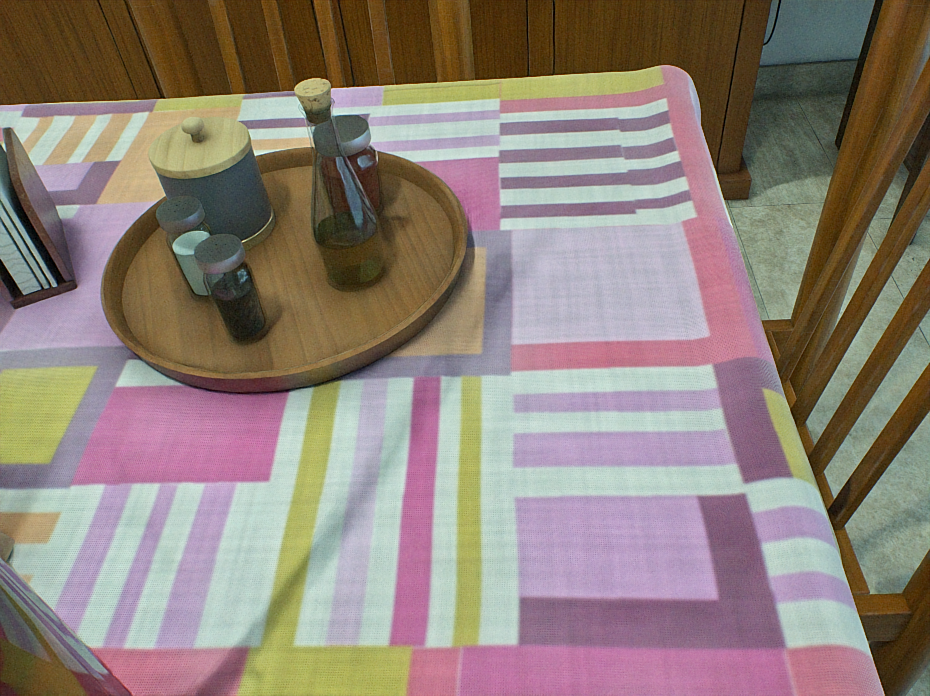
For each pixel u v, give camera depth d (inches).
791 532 21.73
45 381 28.67
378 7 44.57
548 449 24.72
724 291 28.43
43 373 28.97
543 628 20.74
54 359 29.44
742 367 25.87
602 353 27.35
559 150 36.36
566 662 20.08
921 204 30.63
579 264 30.71
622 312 28.67
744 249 76.78
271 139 39.17
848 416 35.05
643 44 72.12
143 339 29.04
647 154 35.53
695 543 22.07
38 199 31.40
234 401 27.23
